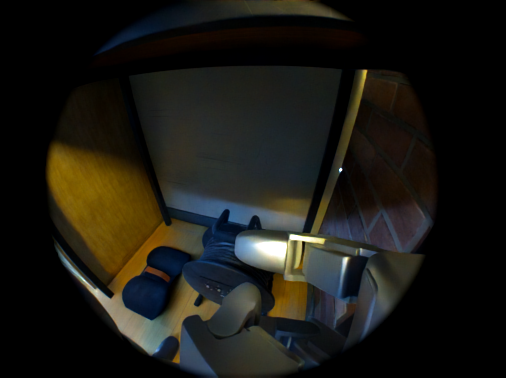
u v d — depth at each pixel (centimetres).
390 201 27.8
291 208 79.6
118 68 57.3
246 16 5.1
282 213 82.9
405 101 24.9
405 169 24.5
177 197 100.6
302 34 25.4
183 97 65.9
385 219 28.8
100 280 62.4
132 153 78.7
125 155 75.1
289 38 29.5
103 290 63.7
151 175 85.2
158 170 93.0
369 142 40.6
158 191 91.9
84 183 58.6
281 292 73.1
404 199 23.8
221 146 72.9
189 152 79.8
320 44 33.2
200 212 101.6
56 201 48.4
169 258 78.9
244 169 75.7
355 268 7.3
